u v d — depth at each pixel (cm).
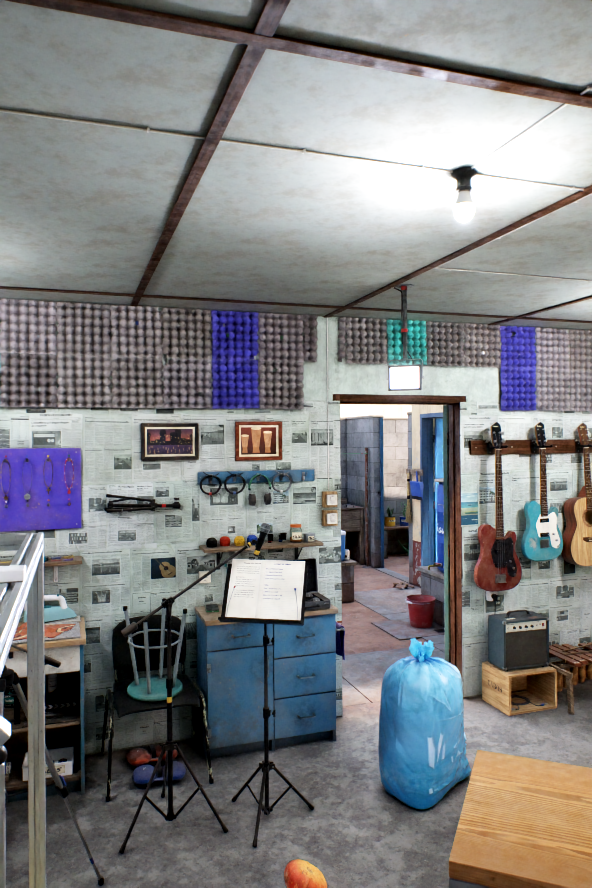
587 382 493.8
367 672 516.7
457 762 339.2
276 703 386.9
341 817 319.1
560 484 489.4
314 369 429.2
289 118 165.0
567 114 164.1
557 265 308.5
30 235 256.9
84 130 170.4
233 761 375.6
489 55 138.5
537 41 133.7
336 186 209.7
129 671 391.8
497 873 126.9
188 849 295.2
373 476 931.7
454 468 470.4
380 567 933.9
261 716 384.0
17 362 369.7
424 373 454.4
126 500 391.6
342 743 396.6
